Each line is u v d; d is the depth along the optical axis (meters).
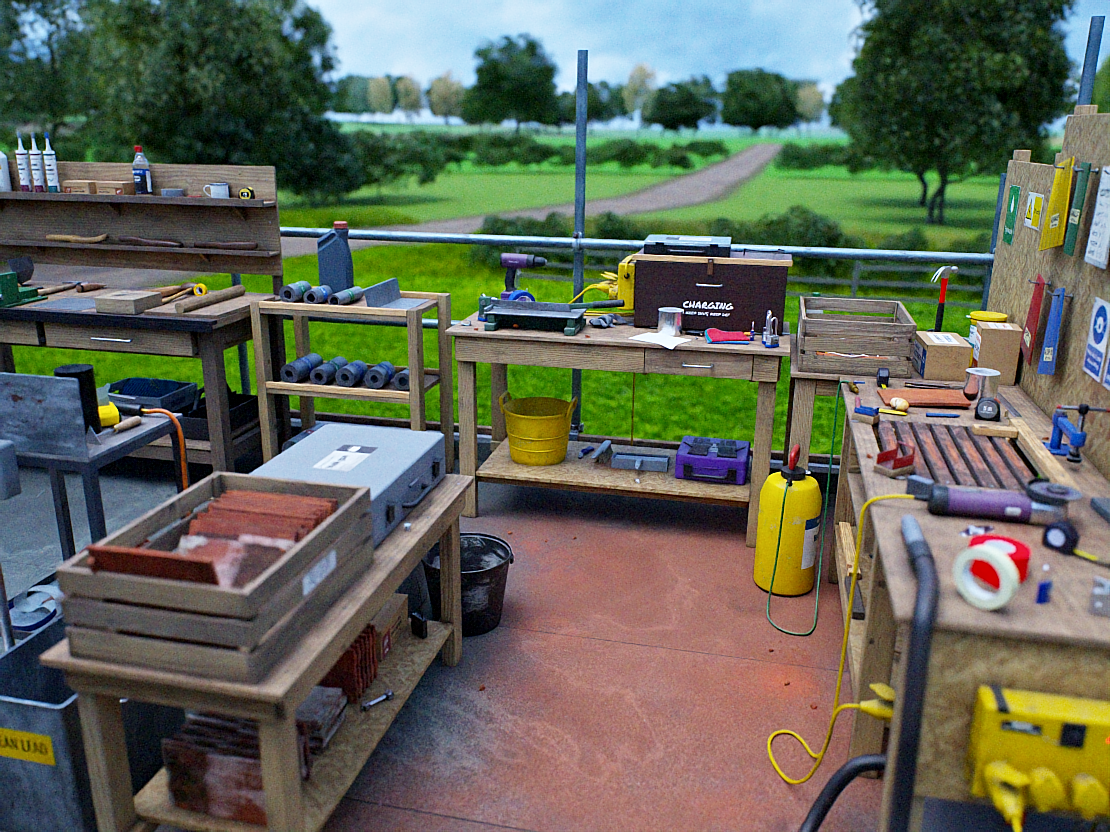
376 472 2.515
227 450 4.236
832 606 3.384
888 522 2.133
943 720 1.782
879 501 2.254
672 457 4.249
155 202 4.453
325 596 2.058
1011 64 45.694
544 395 14.982
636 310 3.918
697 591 3.482
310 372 4.430
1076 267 2.793
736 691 2.863
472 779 2.465
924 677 1.692
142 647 1.829
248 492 2.276
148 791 2.172
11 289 4.229
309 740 2.306
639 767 2.519
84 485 2.509
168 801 2.140
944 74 46.219
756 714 2.752
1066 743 1.656
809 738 2.647
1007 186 3.704
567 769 2.508
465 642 3.117
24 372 15.950
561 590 3.478
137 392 4.714
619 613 3.319
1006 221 3.662
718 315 3.846
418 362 4.077
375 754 2.559
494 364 4.392
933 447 2.644
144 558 1.778
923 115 48.531
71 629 1.861
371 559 2.295
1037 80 47.722
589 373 16.290
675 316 3.769
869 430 2.789
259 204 4.334
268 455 4.383
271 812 1.910
